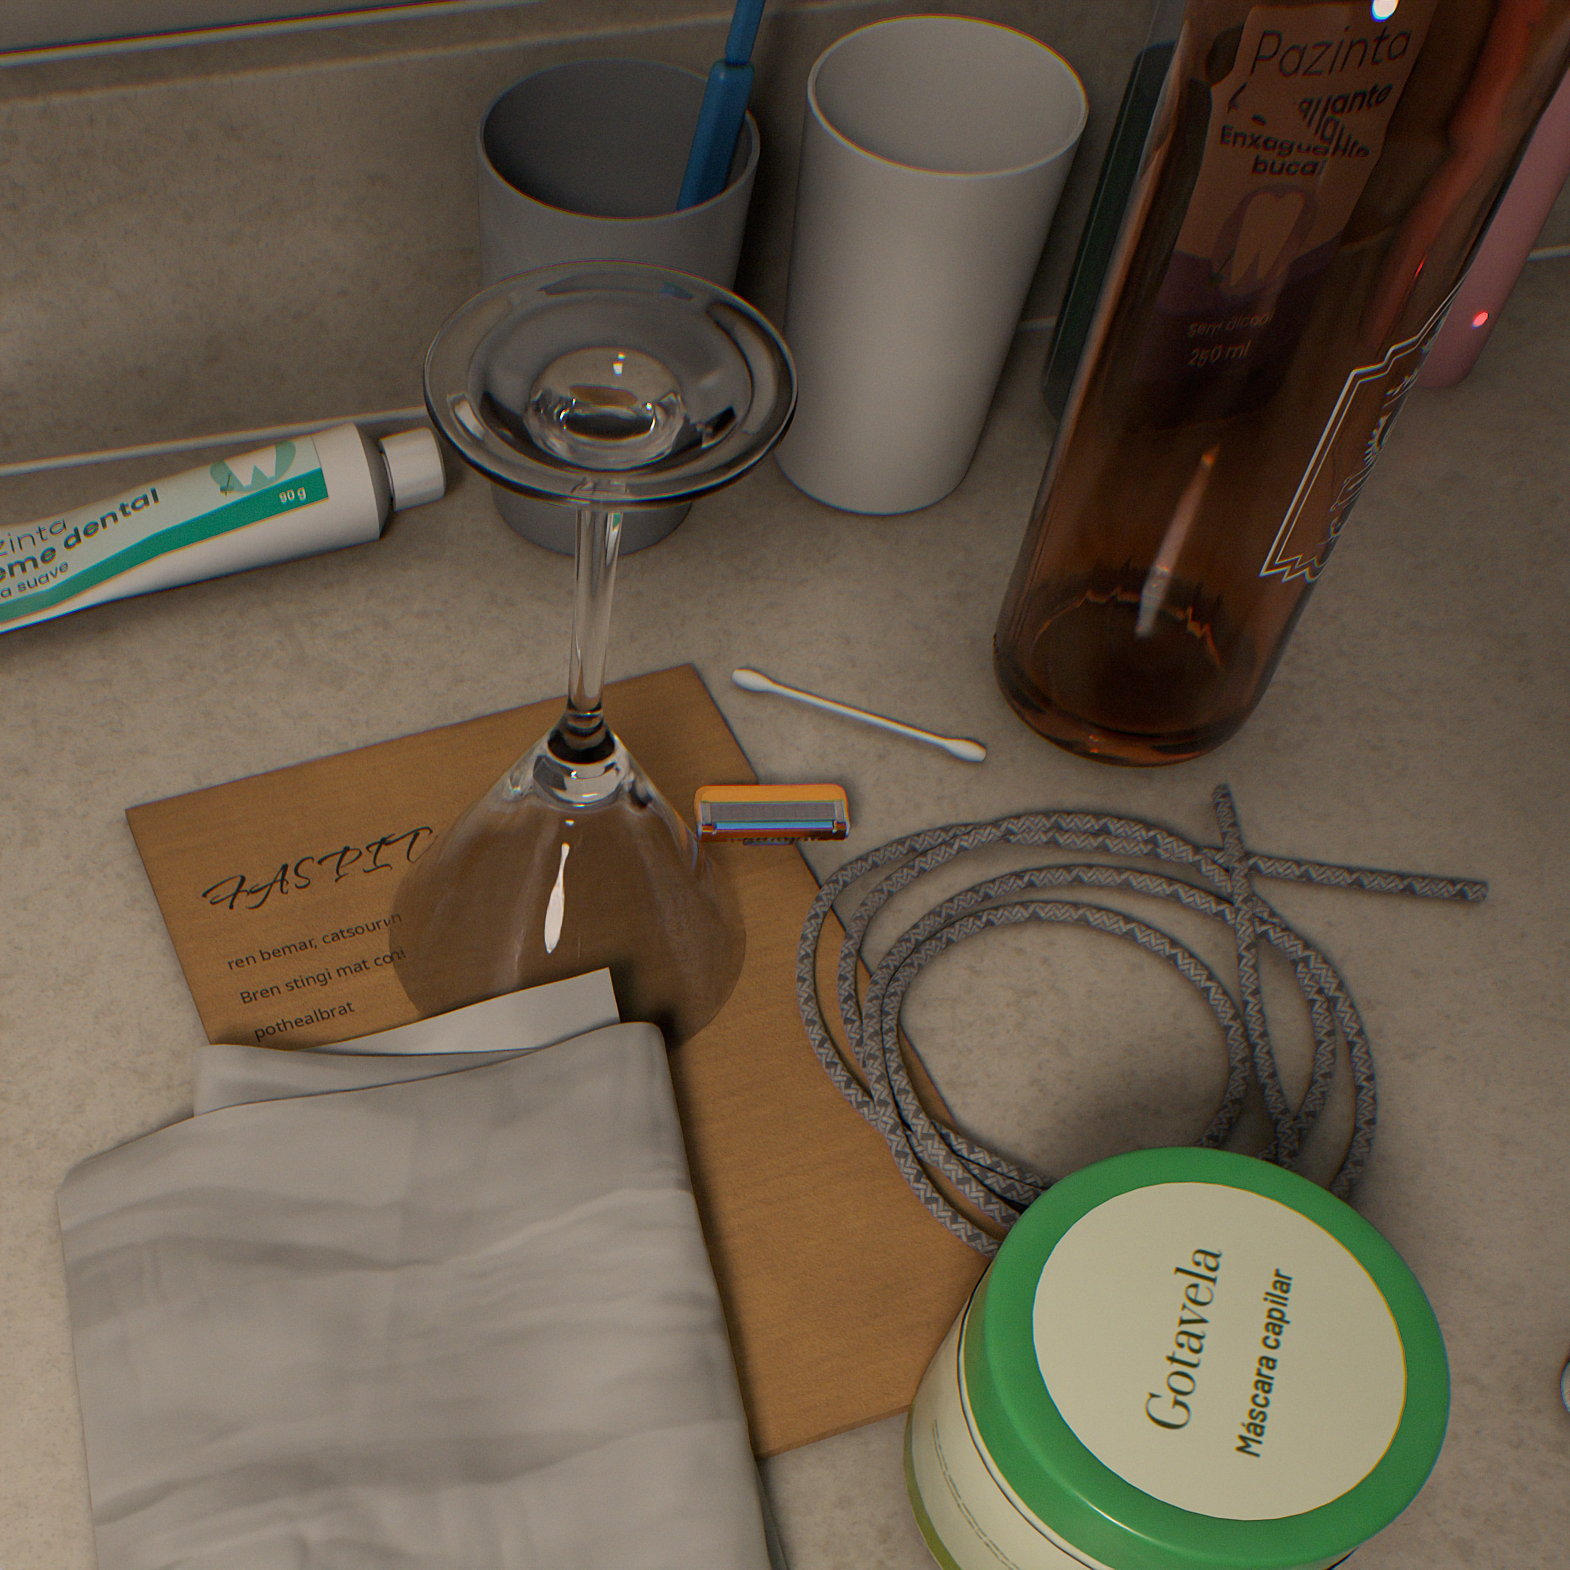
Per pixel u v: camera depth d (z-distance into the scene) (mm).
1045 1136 463
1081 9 520
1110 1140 463
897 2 508
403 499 544
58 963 486
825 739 522
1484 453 577
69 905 495
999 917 489
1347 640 541
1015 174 471
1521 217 544
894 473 548
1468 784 516
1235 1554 339
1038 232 495
